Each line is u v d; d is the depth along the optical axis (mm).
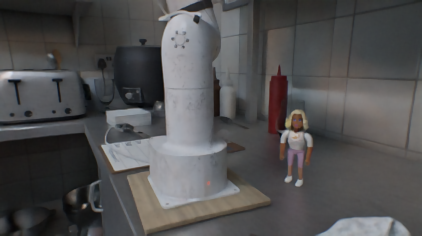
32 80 1049
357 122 737
